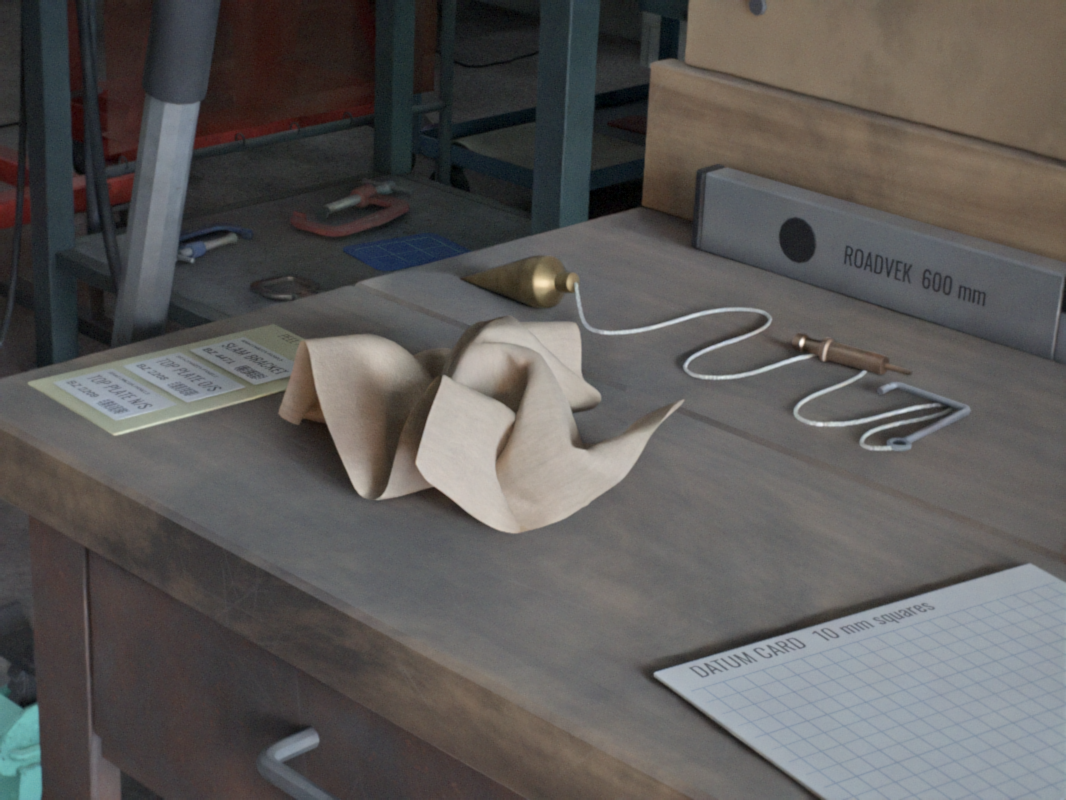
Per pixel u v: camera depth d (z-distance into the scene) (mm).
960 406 1156
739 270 1369
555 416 1002
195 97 1197
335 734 993
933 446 1117
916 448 1113
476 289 1313
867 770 813
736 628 921
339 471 1054
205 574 993
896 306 1306
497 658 888
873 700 862
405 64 3856
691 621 926
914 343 1259
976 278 1262
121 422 1095
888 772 812
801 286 1345
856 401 1170
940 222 1317
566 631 912
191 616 1054
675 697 865
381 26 3834
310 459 1066
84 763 1162
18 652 2081
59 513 1071
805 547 998
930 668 889
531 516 1009
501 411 999
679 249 1404
